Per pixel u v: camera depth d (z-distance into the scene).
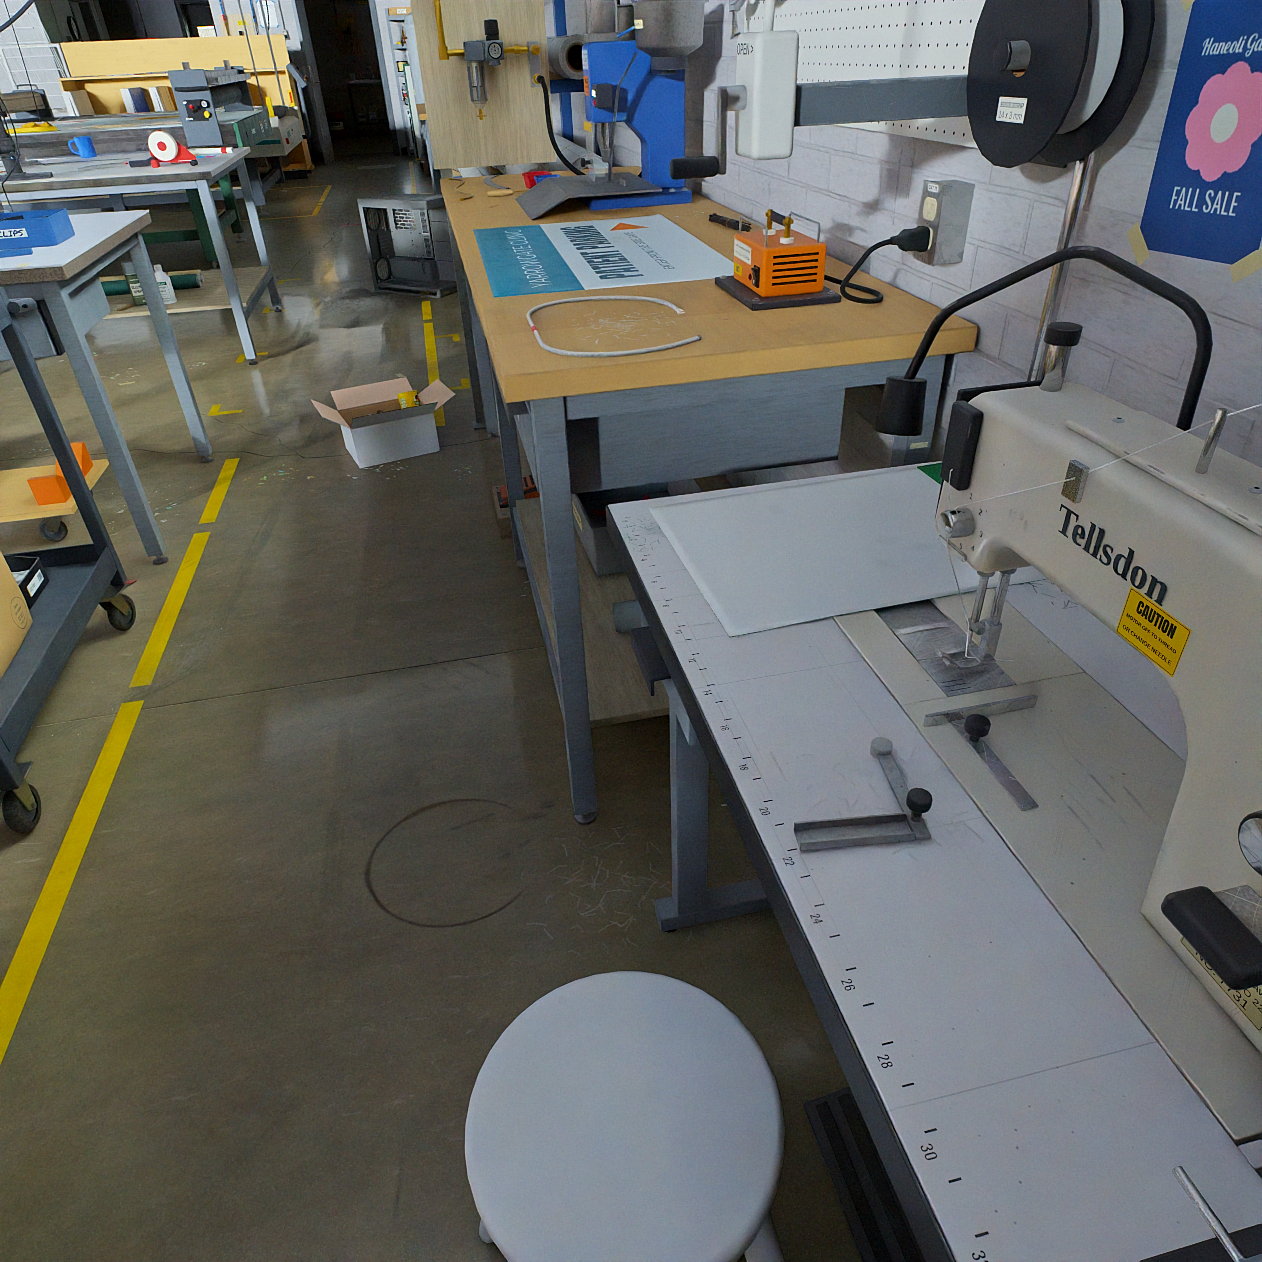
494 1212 0.703
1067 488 0.567
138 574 2.565
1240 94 0.809
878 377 1.300
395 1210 1.130
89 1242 1.112
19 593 1.936
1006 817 0.650
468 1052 1.304
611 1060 0.808
